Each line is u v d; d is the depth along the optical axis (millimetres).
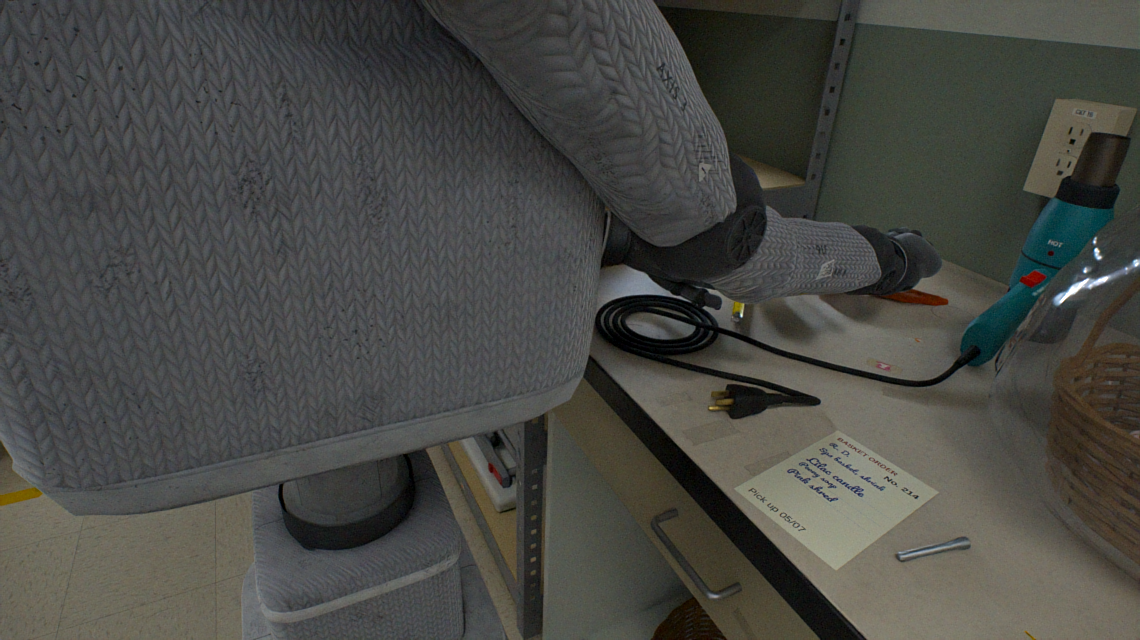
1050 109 803
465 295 356
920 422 590
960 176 924
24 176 246
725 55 1324
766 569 462
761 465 528
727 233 386
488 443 1618
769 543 455
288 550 582
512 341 385
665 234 382
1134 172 735
